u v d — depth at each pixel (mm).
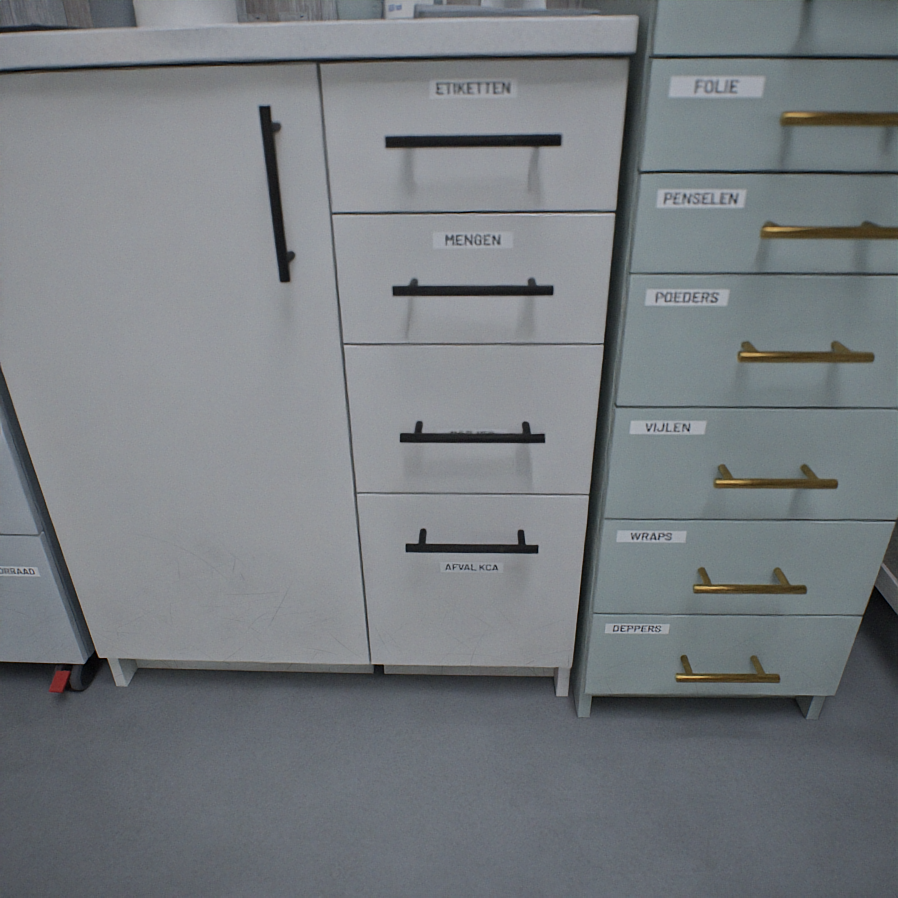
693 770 947
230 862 840
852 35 596
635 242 687
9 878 820
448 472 864
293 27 627
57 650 1038
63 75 669
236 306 774
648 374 752
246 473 876
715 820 880
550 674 1101
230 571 951
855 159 643
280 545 927
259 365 806
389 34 627
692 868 825
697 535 847
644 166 654
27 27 711
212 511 905
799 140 637
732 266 694
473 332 778
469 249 735
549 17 618
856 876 810
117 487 893
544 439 789
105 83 671
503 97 665
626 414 775
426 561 930
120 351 804
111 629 1010
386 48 632
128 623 1003
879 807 889
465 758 971
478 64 653
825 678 952
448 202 714
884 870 815
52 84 673
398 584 950
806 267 692
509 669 1099
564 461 851
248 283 761
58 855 847
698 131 637
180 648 1023
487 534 906
